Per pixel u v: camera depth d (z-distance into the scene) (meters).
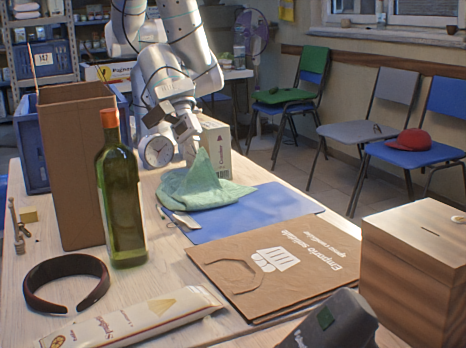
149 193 1.236
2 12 2.779
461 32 2.603
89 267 0.851
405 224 0.655
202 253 0.894
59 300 0.783
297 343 0.452
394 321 0.653
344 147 3.750
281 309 0.724
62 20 2.942
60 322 0.724
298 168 3.699
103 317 0.687
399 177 3.194
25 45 2.939
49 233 1.033
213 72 1.329
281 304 0.729
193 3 1.256
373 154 2.558
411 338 0.626
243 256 0.871
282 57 4.399
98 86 1.130
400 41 2.922
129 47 1.508
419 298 0.600
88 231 0.950
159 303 0.716
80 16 5.986
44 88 1.085
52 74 3.060
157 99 1.172
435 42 2.655
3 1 2.763
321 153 4.027
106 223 0.839
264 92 3.875
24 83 2.957
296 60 4.180
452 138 2.706
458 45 2.504
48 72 3.058
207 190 1.194
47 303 0.733
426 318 0.594
